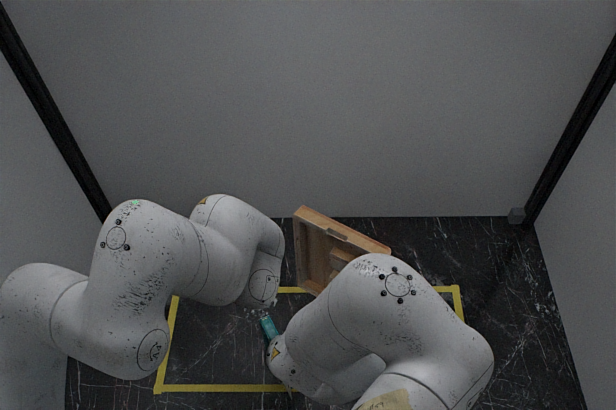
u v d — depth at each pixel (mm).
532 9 666
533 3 659
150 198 998
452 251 983
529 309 907
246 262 484
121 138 867
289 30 696
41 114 797
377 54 725
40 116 801
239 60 737
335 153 889
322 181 949
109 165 922
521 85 765
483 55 724
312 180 948
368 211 1022
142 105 807
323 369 451
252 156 898
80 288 379
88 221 974
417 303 326
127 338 364
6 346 409
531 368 846
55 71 757
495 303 916
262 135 856
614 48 693
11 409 442
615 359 729
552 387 827
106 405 833
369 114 816
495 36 699
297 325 440
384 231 1015
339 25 689
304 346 434
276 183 956
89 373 865
